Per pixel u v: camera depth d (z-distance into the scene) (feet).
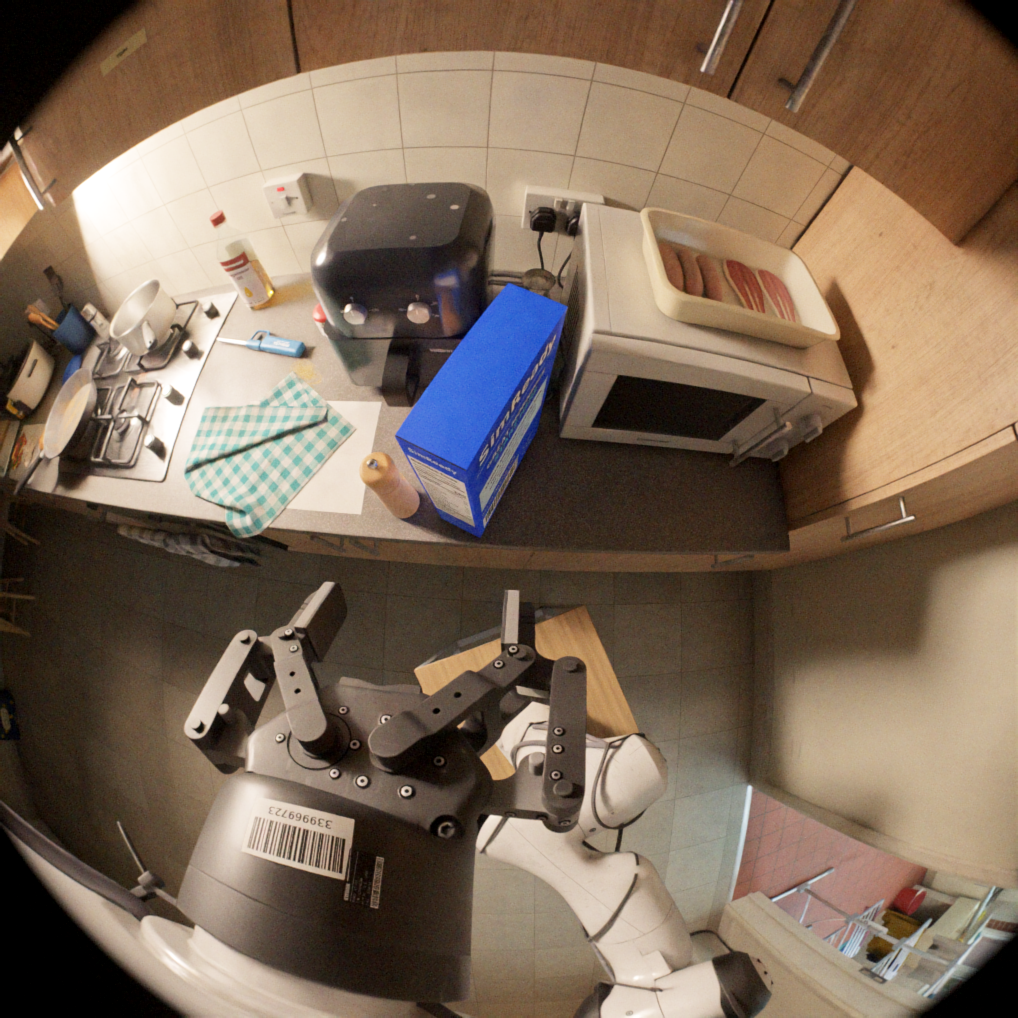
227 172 1.322
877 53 0.297
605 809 1.075
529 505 2.067
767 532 2.227
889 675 2.623
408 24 0.461
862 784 2.435
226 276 2.179
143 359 1.932
